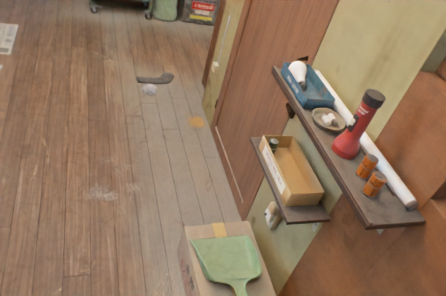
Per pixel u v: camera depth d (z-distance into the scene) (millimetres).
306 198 1276
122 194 1952
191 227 1660
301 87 1217
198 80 2892
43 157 2007
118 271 1650
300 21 1478
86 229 1760
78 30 3011
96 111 2366
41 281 1544
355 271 1171
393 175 983
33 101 2299
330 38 1291
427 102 927
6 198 1781
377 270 1084
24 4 3108
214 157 2313
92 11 3254
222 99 2271
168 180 2093
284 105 1578
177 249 1795
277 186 1323
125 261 1691
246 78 1962
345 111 1160
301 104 1168
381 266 1069
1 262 1562
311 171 1350
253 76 1882
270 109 1712
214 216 1987
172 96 2666
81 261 1644
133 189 1992
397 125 1016
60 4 3249
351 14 1190
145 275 1665
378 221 887
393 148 1029
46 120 2209
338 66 1250
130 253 1724
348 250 1202
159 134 2348
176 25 3472
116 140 2223
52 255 1633
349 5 1199
